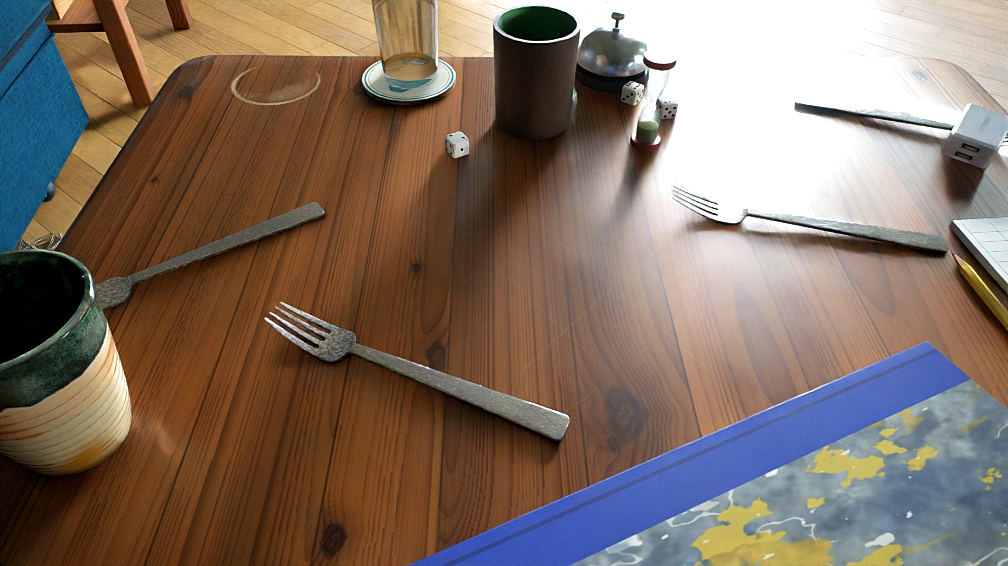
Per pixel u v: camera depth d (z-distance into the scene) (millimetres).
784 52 1698
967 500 344
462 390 412
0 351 370
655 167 583
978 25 1809
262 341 444
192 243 510
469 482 376
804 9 1872
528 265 497
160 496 369
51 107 1258
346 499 368
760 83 684
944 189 565
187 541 352
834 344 448
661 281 487
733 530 331
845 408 381
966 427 374
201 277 485
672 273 493
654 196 555
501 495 371
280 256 501
